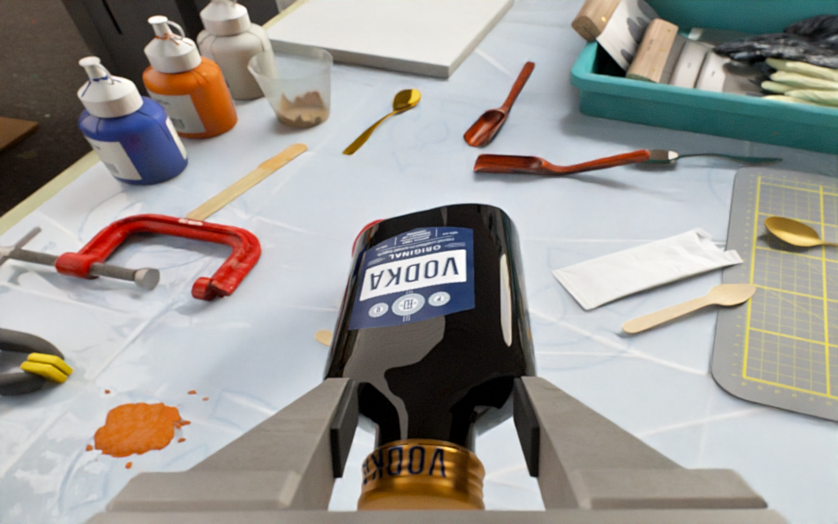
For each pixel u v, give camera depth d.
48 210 0.538
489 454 0.370
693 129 0.600
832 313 0.438
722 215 0.519
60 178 0.565
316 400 0.151
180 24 1.425
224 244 0.491
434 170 0.570
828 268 0.469
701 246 0.484
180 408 0.396
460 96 0.661
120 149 0.517
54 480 0.363
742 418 0.384
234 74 0.630
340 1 0.796
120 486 0.360
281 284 0.471
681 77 0.628
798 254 0.480
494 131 0.591
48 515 0.349
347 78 0.693
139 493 0.099
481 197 0.540
